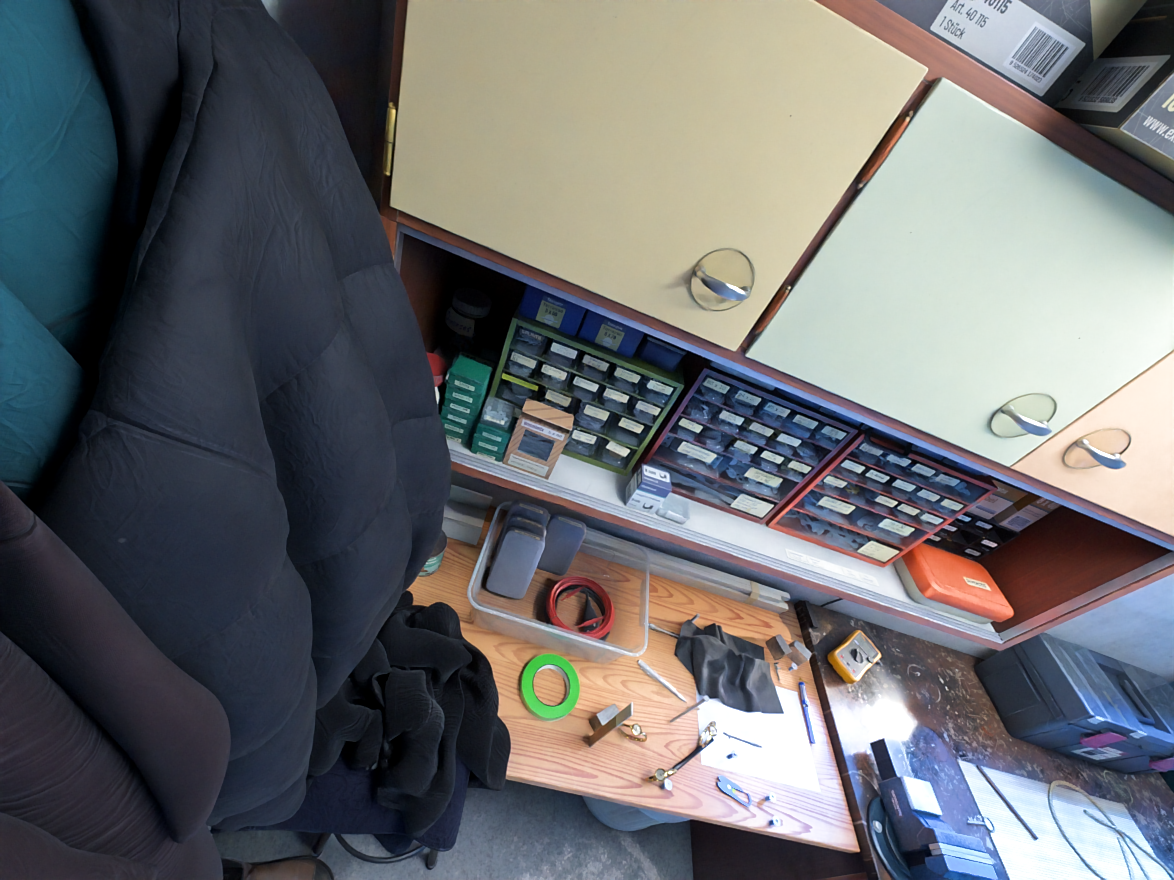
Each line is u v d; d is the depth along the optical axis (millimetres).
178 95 267
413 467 560
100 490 247
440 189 443
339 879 1164
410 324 462
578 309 629
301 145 326
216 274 266
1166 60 328
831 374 532
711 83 374
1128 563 746
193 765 318
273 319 318
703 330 511
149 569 279
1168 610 1283
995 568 929
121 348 242
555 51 370
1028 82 381
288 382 347
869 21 349
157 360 247
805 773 1037
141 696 277
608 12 352
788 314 491
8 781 245
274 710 404
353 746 734
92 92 241
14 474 241
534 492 715
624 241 458
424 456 562
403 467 549
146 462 255
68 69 228
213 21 270
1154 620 1317
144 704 279
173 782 317
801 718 1131
